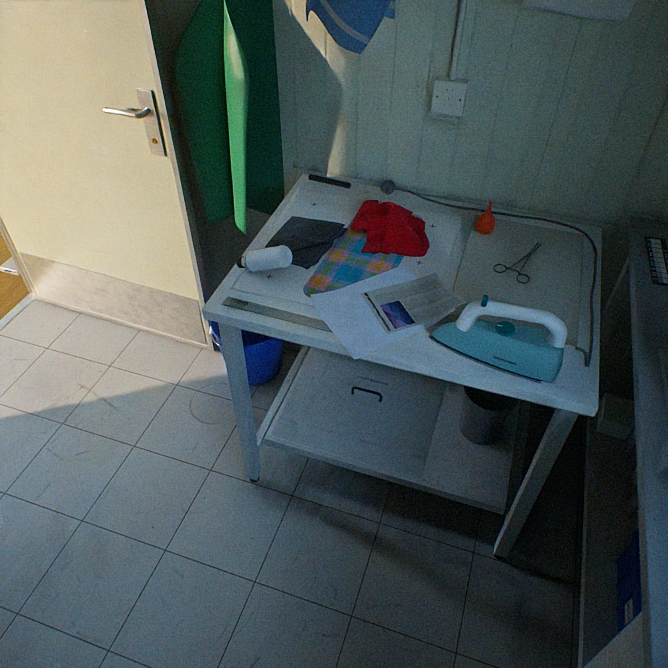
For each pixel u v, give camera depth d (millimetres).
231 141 1723
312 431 1895
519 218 1657
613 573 1574
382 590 1701
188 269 2082
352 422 1923
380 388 2028
